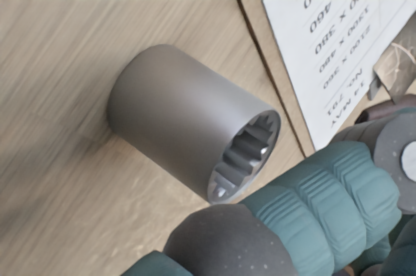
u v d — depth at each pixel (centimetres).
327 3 24.5
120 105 16.8
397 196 9.0
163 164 16.6
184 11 17.7
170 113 15.9
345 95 33.4
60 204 18.2
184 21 18.0
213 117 15.5
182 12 17.7
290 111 28.4
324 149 9.6
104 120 17.6
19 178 16.0
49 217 18.1
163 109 16.0
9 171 15.5
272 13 21.1
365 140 9.3
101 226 20.9
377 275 10.1
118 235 22.2
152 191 22.4
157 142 16.3
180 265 8.0
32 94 14.6
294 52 24.6
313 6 23.6
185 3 17.5
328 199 8.6
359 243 8.8
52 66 14.6
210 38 19.7
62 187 17.8
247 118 15.4
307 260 8.3
